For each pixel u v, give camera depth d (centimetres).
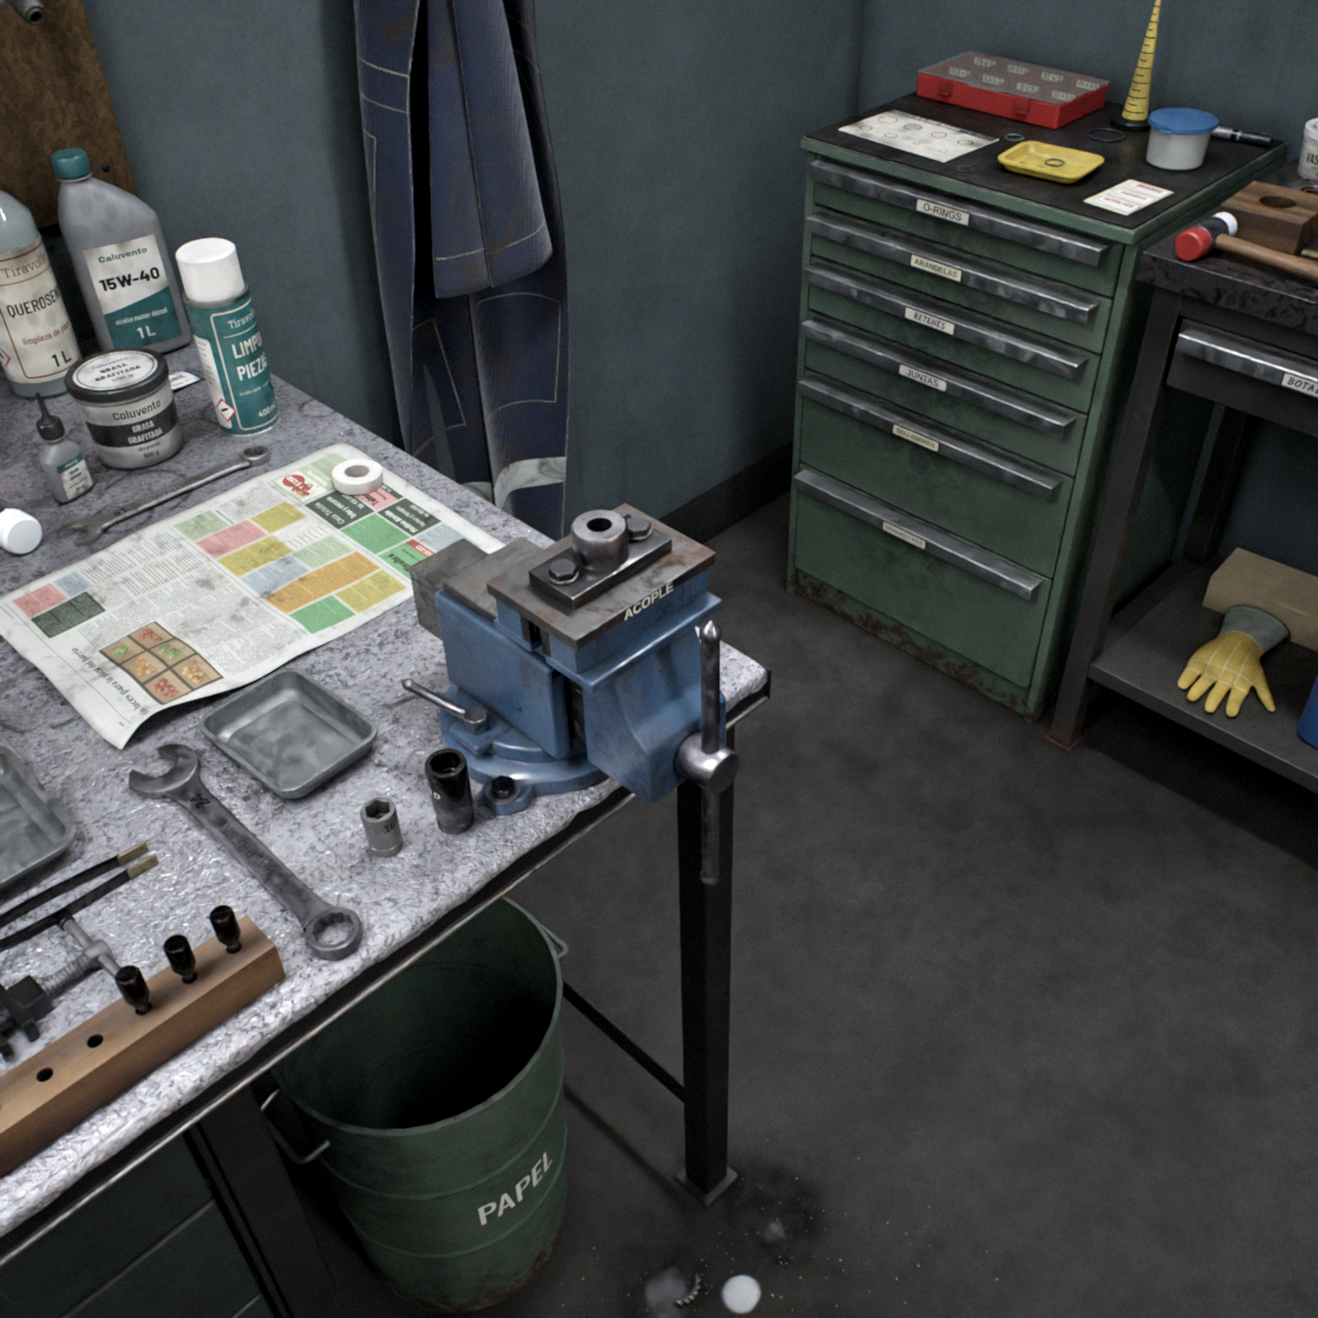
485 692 98.8
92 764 101.5
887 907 201.0
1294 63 190.1
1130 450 188.6
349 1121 159.9
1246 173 189.2
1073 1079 177.4
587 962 194.5
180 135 157.7
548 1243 157.6
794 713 235.5
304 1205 166.6
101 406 129.7
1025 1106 174.5
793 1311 154.9
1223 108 200.3
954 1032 183.6
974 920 198.6
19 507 130.3
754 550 274.8
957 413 209.3
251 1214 96.1
